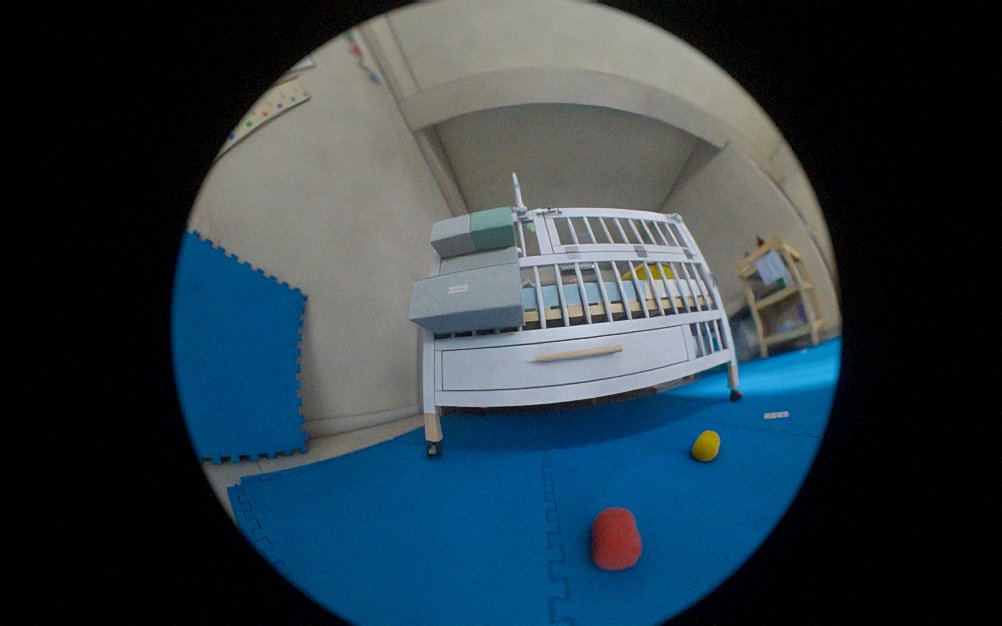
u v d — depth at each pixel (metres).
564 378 0.478
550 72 0.529
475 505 0.242
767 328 0.697
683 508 0.105
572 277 4.112
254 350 0.203
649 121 0.898
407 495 0.244
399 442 0.546
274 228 0.260
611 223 2.899
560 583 0.066
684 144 0.959
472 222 0.539
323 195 0.447
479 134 1.412
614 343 0.480
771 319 0.634
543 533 0.160
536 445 0.553
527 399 0.476
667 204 2.051
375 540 0.104
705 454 0.179
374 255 0.876
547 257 0.588
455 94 0.717
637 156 1.461
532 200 2.511
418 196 1.326
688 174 1.305
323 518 0.093
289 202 0.289
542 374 0.491
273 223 0.249
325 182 0.431
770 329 0.652
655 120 0.848
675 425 0.406
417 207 1.329
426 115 0.861
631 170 1.716
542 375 0.490
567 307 0.563
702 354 0.412
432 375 0.534
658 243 0.765
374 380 0.823
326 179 0.430
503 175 2.044
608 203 2.437
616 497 0.205
